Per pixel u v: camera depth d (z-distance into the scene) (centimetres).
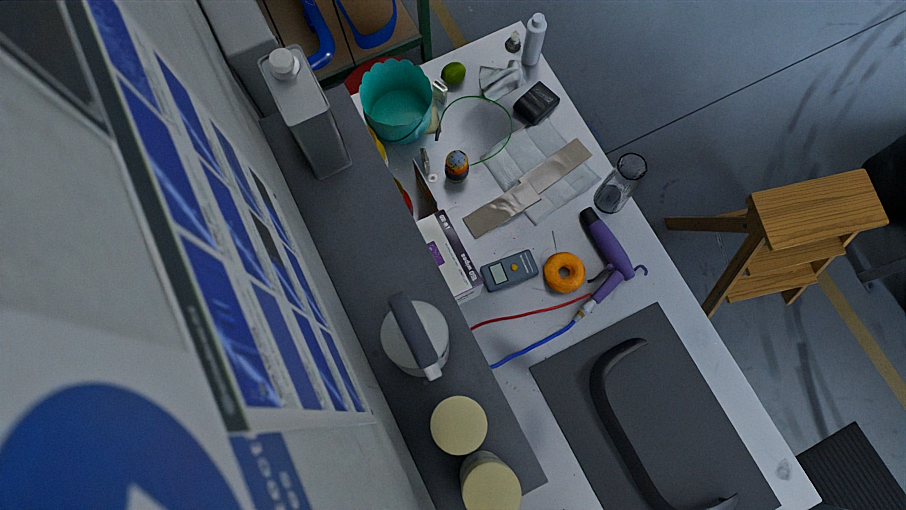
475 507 61.1
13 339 11.9
